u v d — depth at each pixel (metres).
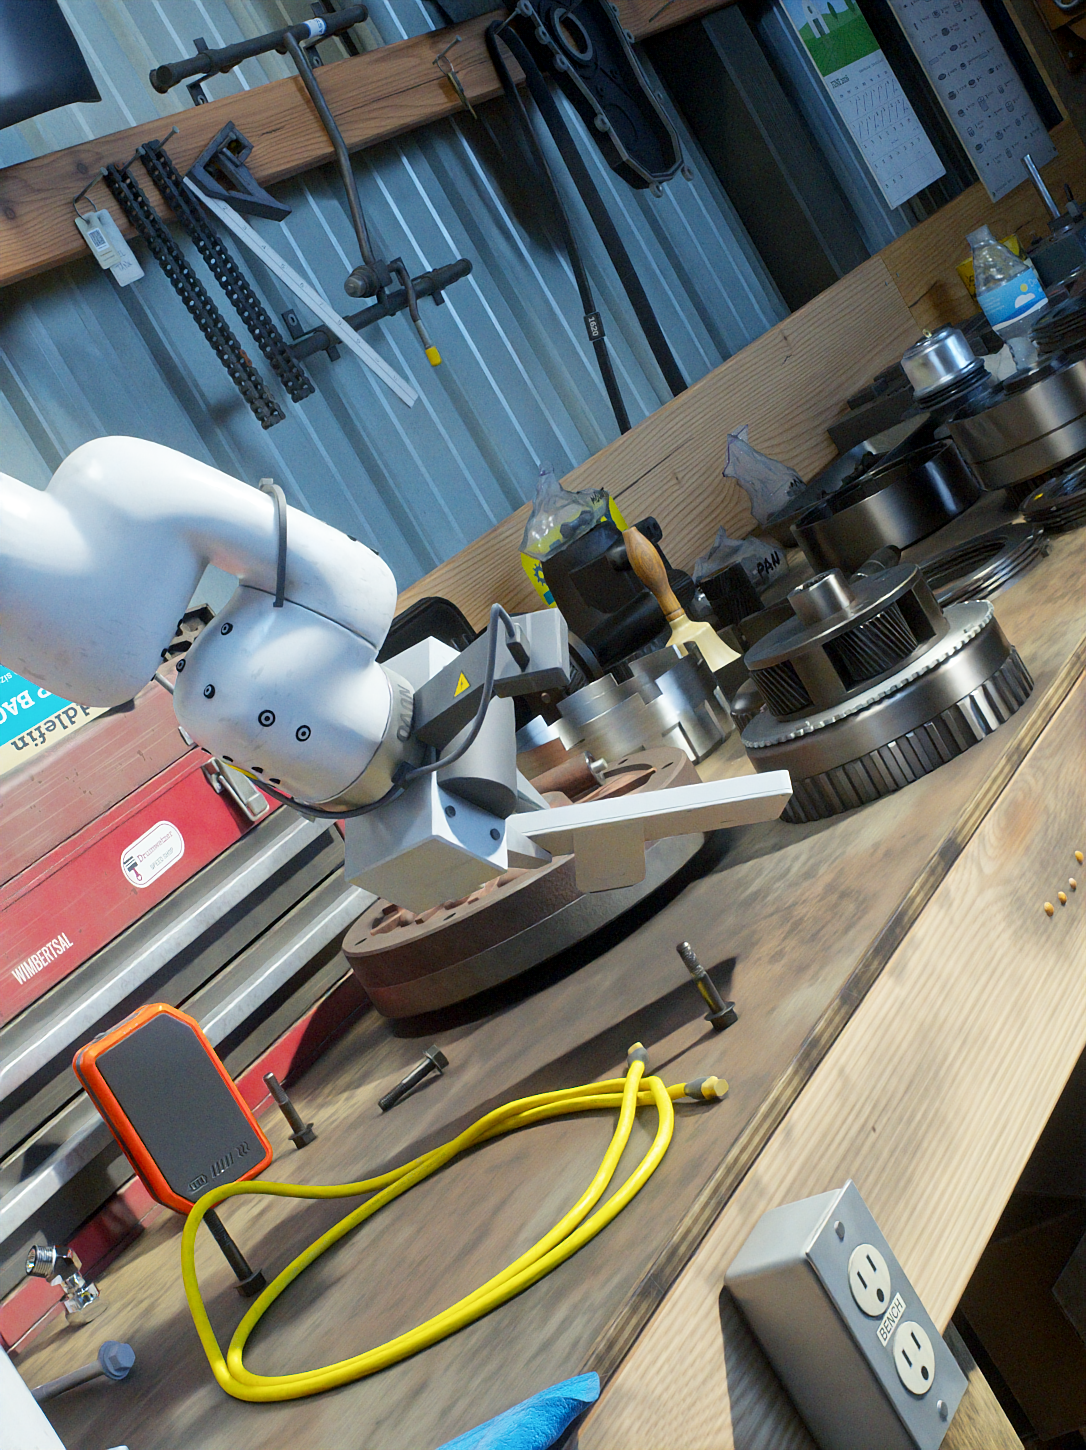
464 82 2.917
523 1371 1.010
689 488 2.987
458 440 2.892
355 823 1.273
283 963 1.696
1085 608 1.743
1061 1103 1.956
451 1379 1.044
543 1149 1.263
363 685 1.218
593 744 1.936
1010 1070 1.357
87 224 2.272
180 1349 1.280
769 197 3.671
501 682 1.191
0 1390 1.135
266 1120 1.632
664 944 1.507
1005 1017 1.375
